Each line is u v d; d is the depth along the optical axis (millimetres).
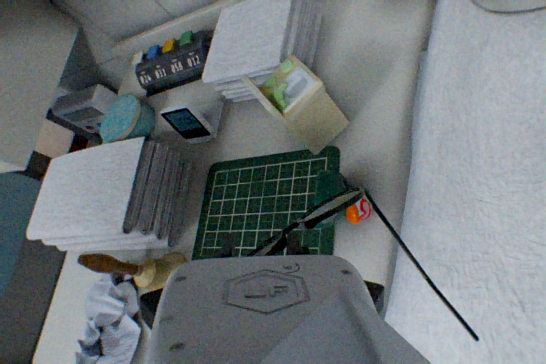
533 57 438
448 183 401
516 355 354
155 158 645
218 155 685
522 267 375
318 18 660
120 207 588
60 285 795
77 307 741
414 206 406
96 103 1068
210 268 206
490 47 467
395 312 405
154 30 864
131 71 957
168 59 793
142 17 867
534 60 437
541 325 353
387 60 567
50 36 855
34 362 750
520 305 365
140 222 605
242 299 175
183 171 700
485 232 395
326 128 543
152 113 824
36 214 713
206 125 686
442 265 376
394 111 531
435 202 393
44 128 2567
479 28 475
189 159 722
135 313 648
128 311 656
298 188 566
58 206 675
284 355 75
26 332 2207
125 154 630
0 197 2149
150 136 815
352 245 494
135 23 889
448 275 375
